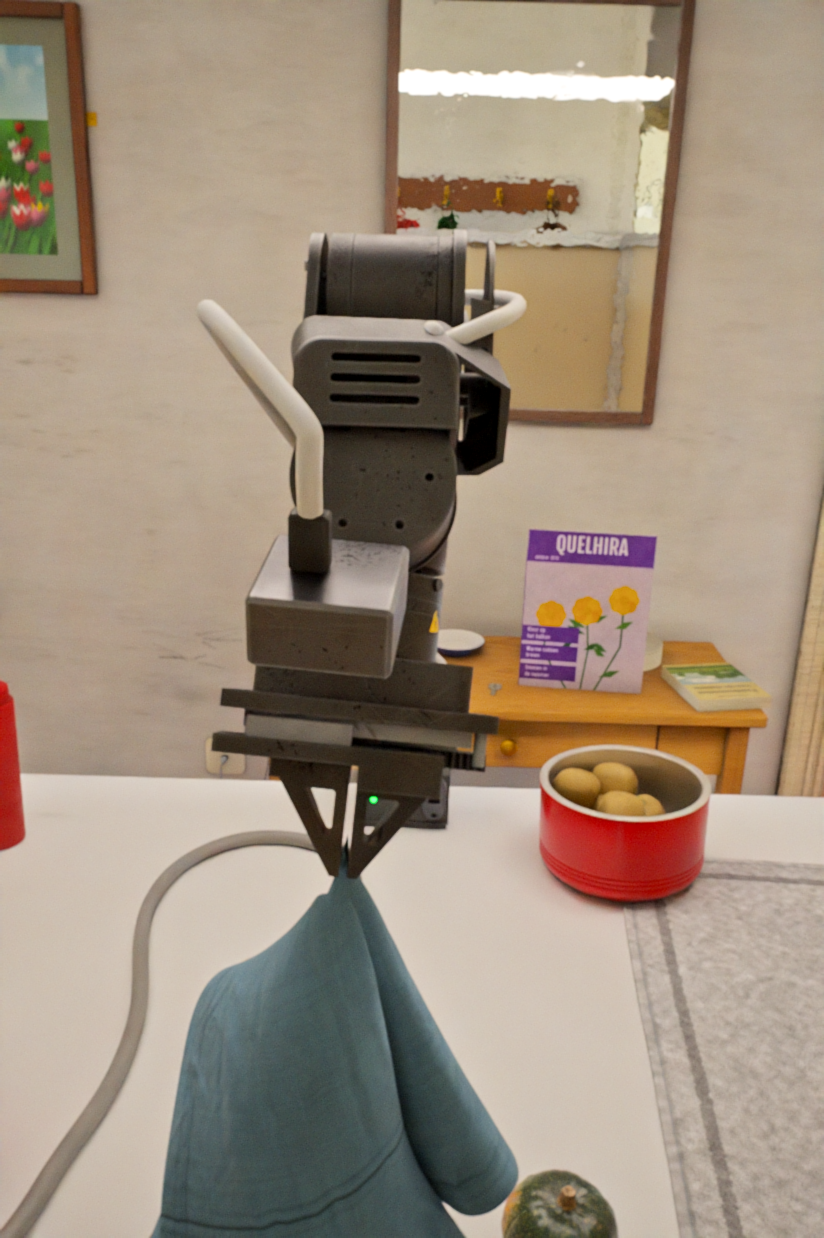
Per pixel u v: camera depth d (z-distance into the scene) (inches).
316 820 16.54
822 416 77.15
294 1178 16.85
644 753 45.23
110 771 87.11
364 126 71.10
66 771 87.15
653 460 78.31
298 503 11.70
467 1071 32.74
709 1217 27.81
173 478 79.06
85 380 76.76
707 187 72.16
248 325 75.40
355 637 11.66
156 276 74.36
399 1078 18.45
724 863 44.11
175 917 39.82
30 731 85.99
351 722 15.97
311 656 11.85
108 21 69.19
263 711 15.94
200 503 79.67
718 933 39.52
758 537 80.15
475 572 81.25
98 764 86.91
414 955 38.06
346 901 16.55
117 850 44.09
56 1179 28.11
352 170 72.00
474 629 82.77
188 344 75.87
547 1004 35.77
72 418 77.67
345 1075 16.78
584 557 69.15
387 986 17.87
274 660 11.93
